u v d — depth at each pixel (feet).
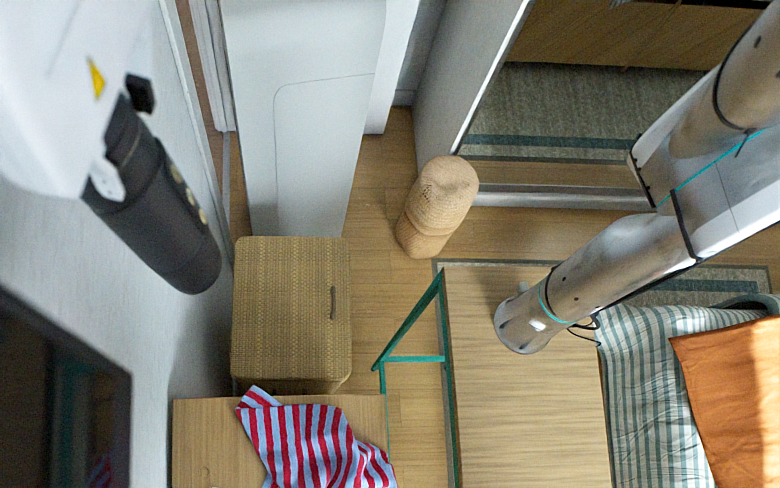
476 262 4.795
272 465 1.847
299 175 3.002
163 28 1.911
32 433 0.354
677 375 2.731
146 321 1.707
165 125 1.962
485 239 4.842
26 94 0.367
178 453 1.941
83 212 1.149
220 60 4.070
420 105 4.702
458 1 3.534
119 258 1.417
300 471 1.859
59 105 0.418
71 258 1.087
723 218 1.120
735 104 0.895
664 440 2.795
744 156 1.032
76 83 0.434
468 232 4.850
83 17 0.413
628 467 3.097
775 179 1.004
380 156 4.952
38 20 0.361
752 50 0.803
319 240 2.738
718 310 2.796
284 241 2.737
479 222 4.864
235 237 4.835
